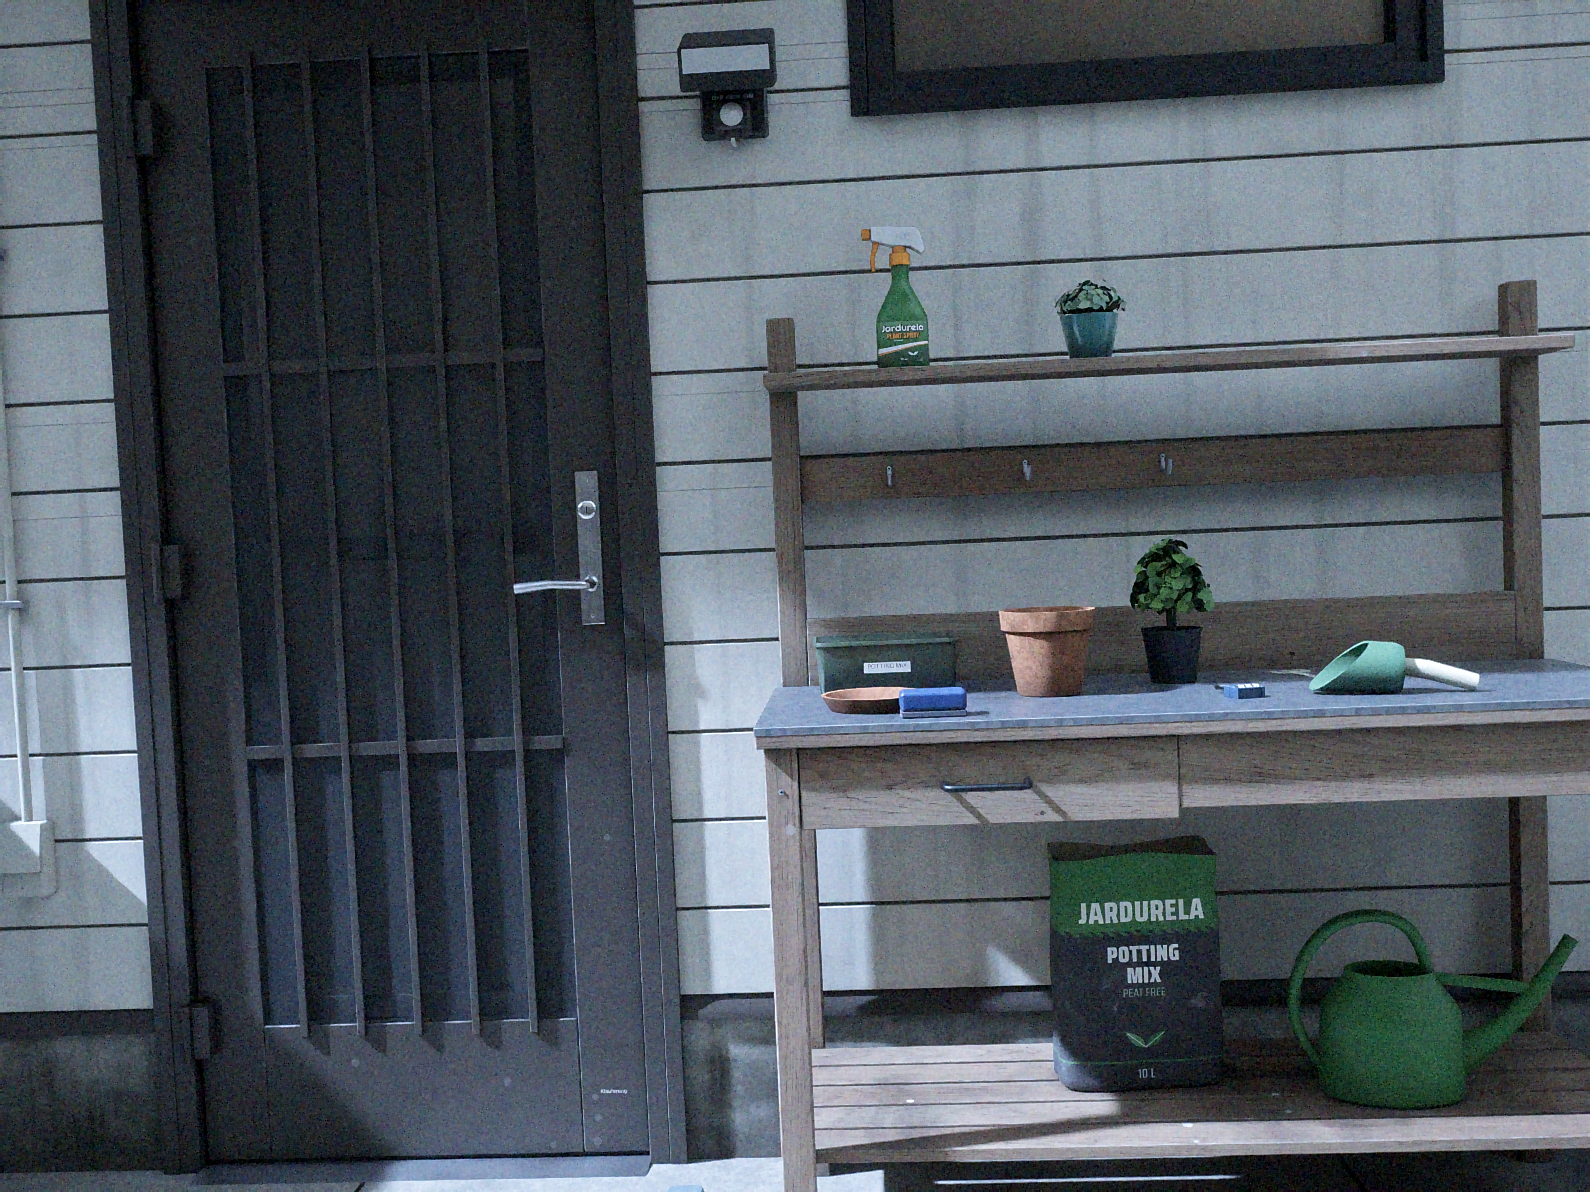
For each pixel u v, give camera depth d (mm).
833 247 2564
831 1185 2536
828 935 2624
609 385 2609
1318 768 2035
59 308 2641
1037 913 2603
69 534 2661
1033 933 2605
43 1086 2722
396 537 2642
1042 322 2552
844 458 2522
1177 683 2339
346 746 2656
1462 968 2569
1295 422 2538
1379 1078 2203
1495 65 2492
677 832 2629
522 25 2585
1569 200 2496
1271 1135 2130
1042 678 2235
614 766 2642
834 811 2070
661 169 2573
